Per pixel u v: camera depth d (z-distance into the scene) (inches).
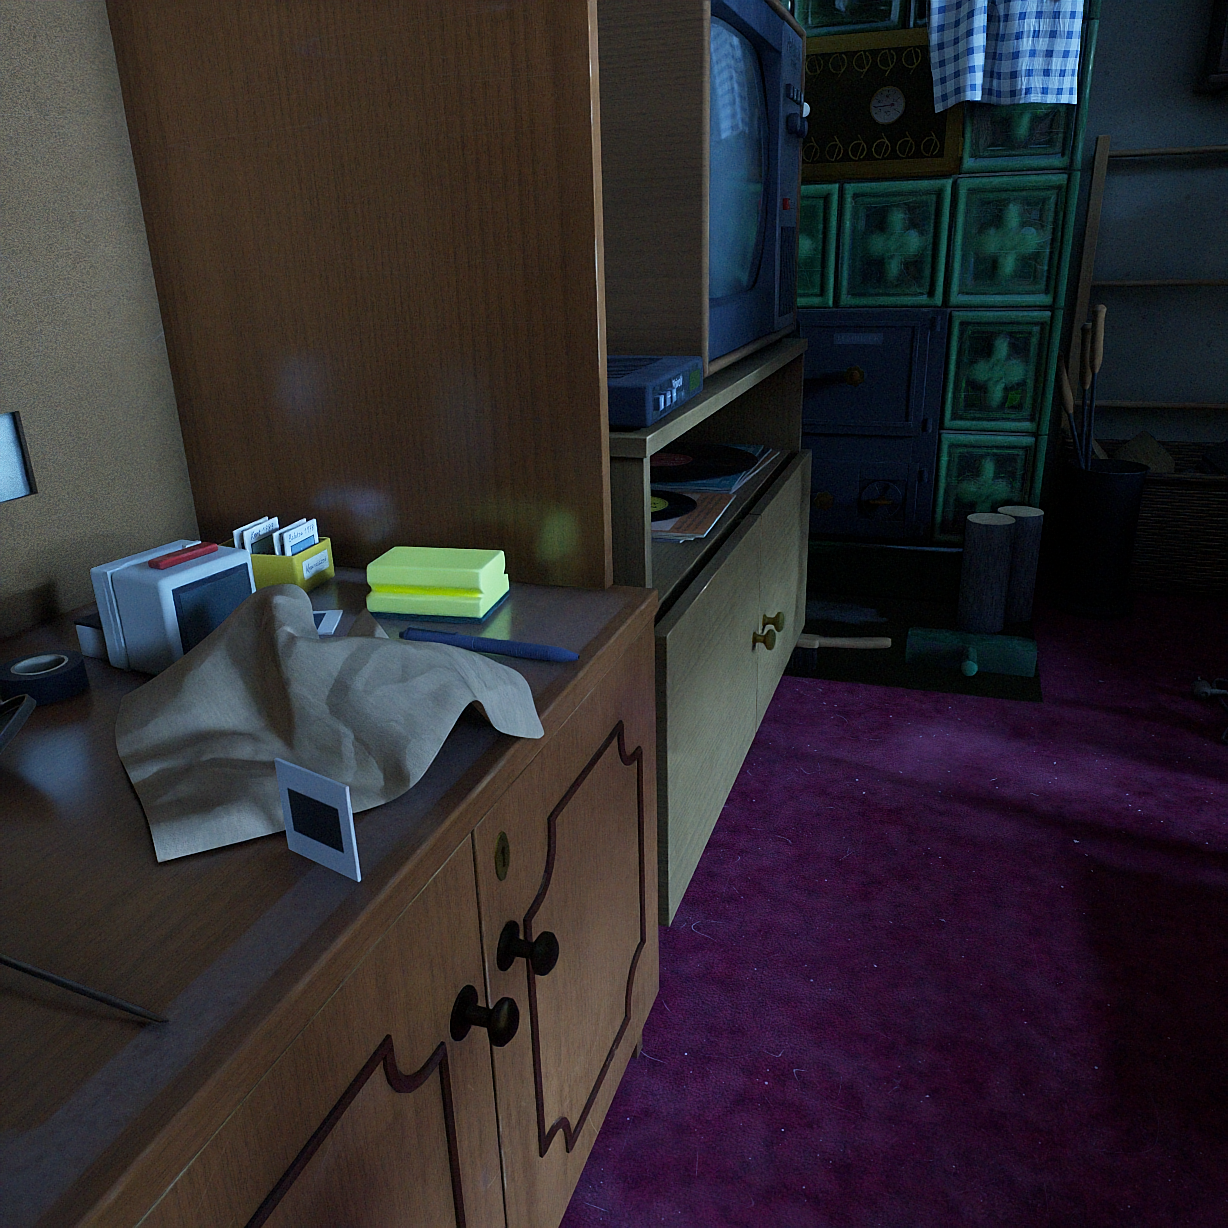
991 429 82.22
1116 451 97.15
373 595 30.85
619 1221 33.20
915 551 87.19
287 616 23.36
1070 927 46.63
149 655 26.98
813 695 70.93
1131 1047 39.70
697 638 39.97
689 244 41.05
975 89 70.52
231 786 20.54
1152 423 100.44
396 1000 19.02
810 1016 41.72
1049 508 104.02
